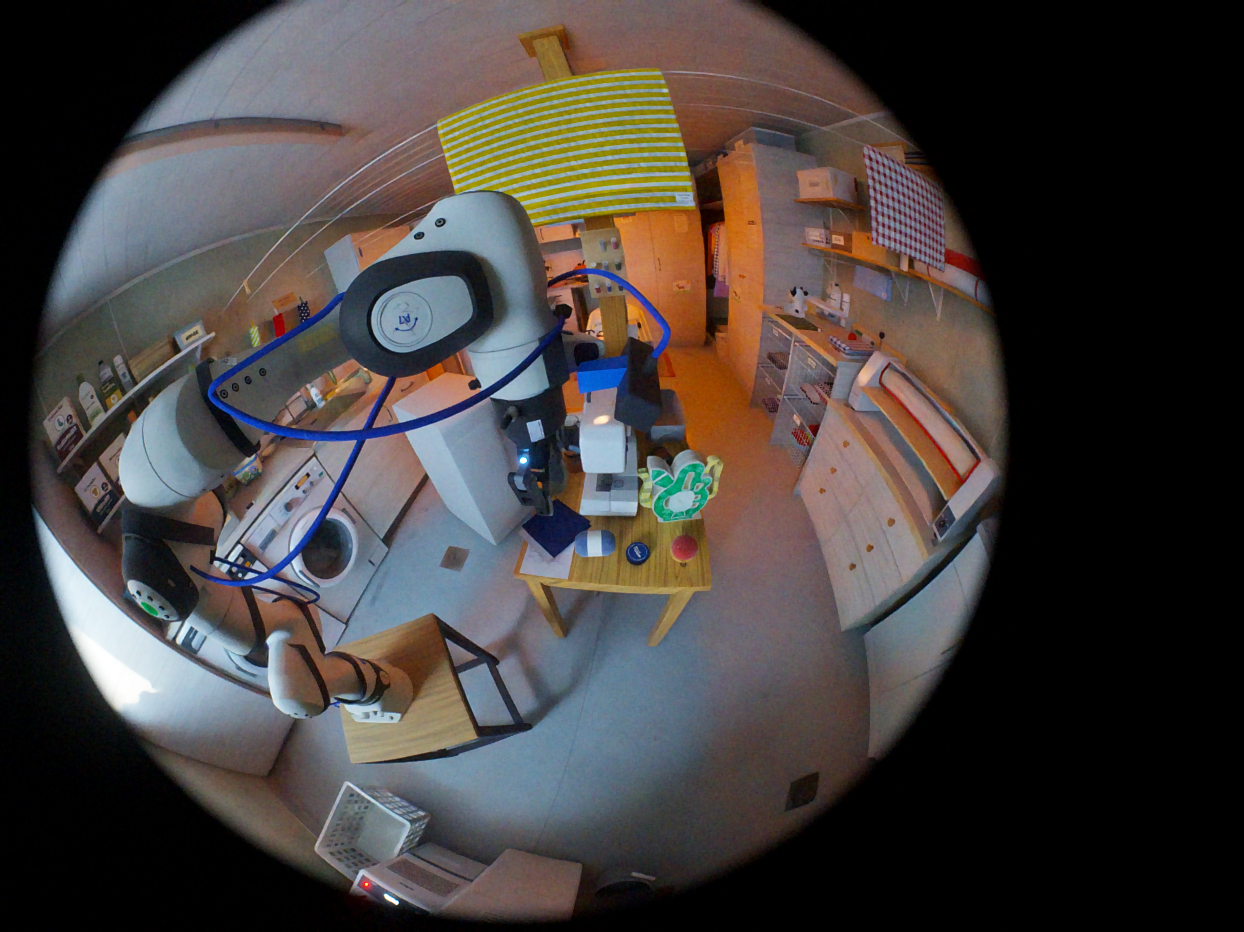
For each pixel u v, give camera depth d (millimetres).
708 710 627
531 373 242
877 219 230
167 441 114
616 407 216
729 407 2075
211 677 439
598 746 653
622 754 597
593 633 1085
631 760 564
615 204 446
